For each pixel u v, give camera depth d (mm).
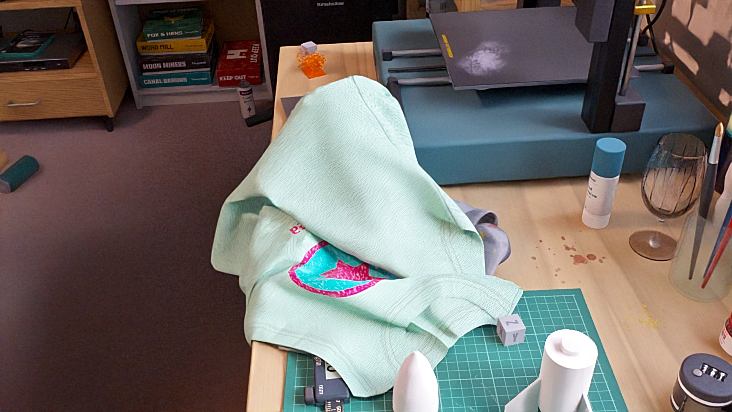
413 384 565
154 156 2351
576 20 769
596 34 734
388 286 674
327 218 745
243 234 841
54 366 1631
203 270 1882
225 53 2651
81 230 2040
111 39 2434
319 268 743
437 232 736
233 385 1569
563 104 874
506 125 837
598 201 770
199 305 1775
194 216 2077
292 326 679
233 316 1740
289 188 763
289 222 770
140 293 1818
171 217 2077
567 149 826
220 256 860
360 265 748
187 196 2160
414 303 674
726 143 809
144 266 1903
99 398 1552
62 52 2337
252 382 633
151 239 1996
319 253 749
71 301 1803
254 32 2739
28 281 1869
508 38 953
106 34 2385
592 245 770
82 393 1565
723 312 683
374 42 1066
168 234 2012
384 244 716
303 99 760
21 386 1586
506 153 824
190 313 1754
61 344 1685
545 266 745
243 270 783
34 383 1592
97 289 1836
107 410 1525
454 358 644
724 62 992
